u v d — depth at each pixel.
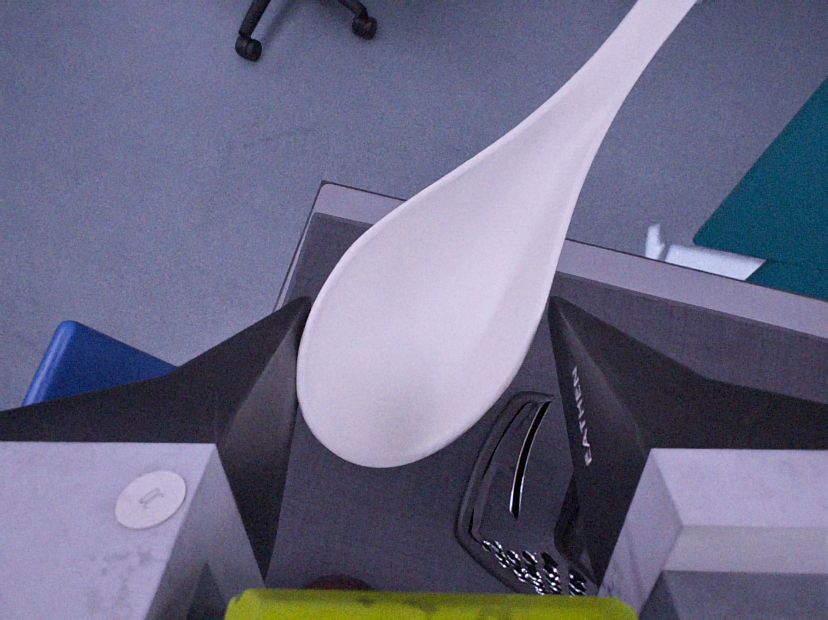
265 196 1.294
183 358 1.175
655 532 0.070
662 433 0.077
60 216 1.292
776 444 0.074
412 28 1.442
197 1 1.491
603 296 0.423
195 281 1.230
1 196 1.313
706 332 0.412
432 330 0.137
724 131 1.317
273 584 0.366
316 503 0.381
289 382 0.113
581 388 0.103
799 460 0.069
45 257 1.259
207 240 1.262
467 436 0.393
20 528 0.064
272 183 1.305
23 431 0.080
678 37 1.410
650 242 1.231
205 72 1.414
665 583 0.067
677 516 0.064
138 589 0.058
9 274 1.248
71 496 0.068
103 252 1.259
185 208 1.290
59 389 0.356
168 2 1.493
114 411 0.083
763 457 0.070
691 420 0.078
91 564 0.061
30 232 1.281
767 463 0.069
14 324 1.209
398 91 1.380
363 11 1.376
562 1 1.457
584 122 0.122
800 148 0.474
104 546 0.062
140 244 1.263
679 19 0.114
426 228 0.132
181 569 0.064
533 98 1.362
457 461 0.387
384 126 1.348
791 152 0.480
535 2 1.459
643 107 1.345
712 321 0.415
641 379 0.090
